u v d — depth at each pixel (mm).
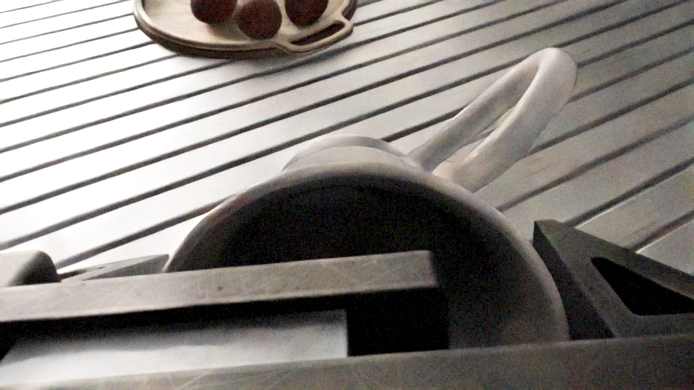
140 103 616
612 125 587
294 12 699
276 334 60
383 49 698
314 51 674
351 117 598
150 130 583
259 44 677
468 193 92
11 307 66
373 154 145
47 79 649
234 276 66
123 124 589
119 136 574
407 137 573
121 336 63
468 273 146
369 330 64
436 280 61
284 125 588
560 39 715
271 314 63
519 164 543
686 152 555
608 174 533
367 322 63
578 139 570
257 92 631
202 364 57
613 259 102
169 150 558
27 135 575
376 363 51
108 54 695
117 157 551
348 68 671
